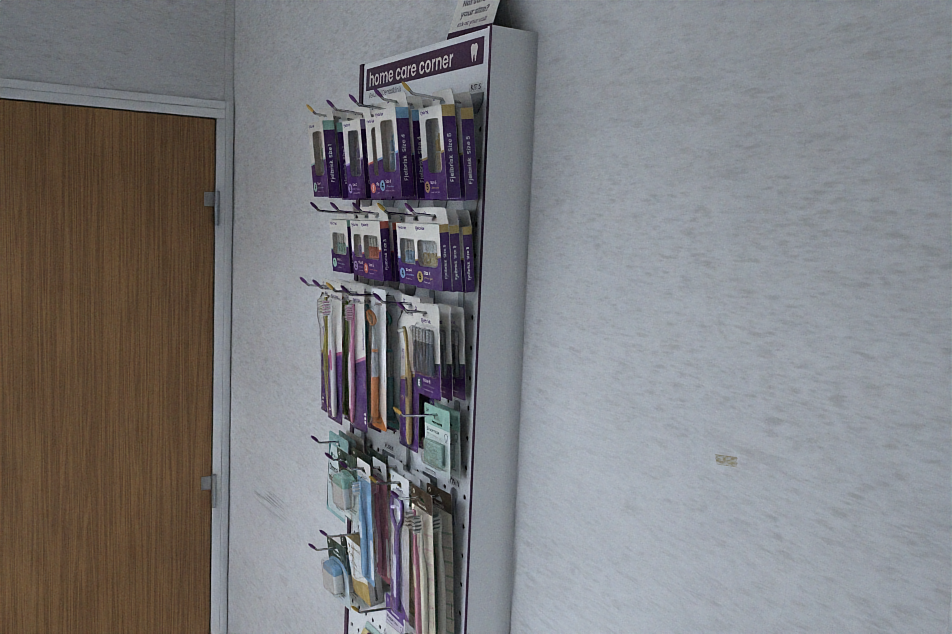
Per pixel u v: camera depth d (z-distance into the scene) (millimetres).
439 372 1205
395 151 1222
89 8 2167
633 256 1051
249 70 2253
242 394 2355
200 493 2429
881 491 784
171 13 2265
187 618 2449
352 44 1717
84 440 2260
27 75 2114
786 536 872
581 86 1127
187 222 2332
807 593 852
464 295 1243
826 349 829
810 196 840
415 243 1219
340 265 1498
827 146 824
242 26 2295
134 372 2305
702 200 957
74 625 2297
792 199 858
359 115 1404
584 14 1119
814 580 845
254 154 2232
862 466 799
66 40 2149
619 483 1080
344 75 1752
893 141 768
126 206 2250
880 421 783
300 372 1989
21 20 2095
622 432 1074
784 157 865
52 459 2226
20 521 2204
